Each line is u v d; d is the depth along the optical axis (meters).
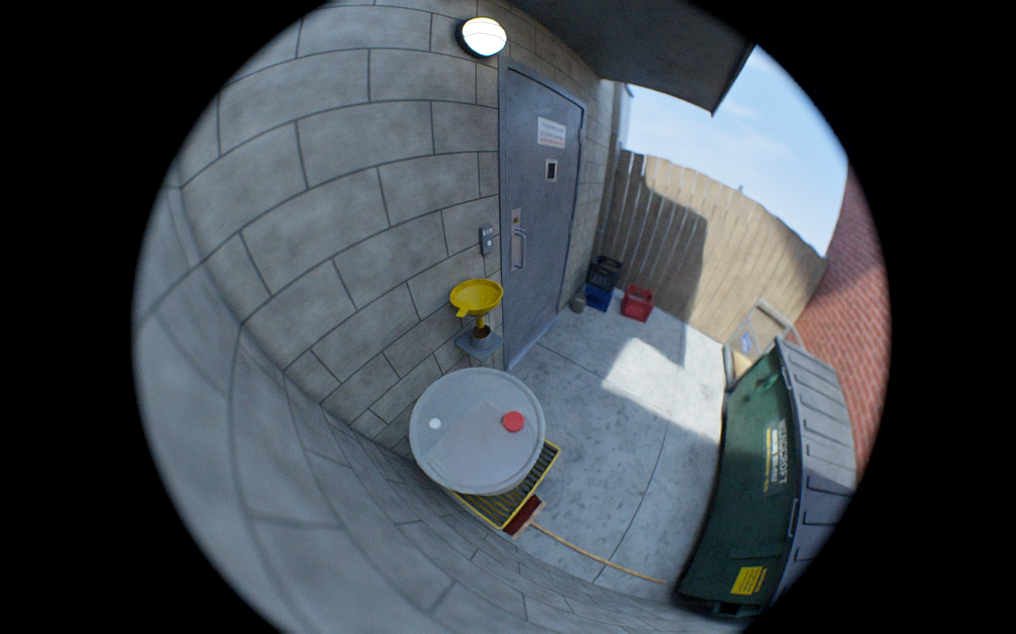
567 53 0.467
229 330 0.182
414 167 0.479
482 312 0.798
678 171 1.329
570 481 1.189
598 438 1.399
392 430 0.928
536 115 0.693
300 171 0.233
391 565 0.177
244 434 0.119
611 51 0.363
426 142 0.452
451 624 0.096
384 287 0.616
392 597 0.102
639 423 1.451
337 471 0.327
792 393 0.472
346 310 0.530
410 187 0.511
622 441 1.362
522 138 0.732
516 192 0.913
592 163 1.392
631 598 0.426
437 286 0.813
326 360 0.521
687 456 1.178
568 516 1.015
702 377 1.701
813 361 0.466
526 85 0.529
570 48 0.441
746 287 1.433
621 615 0.220
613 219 2.165
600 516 0.988
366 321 0.609
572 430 1.458
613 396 1.644
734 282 1.531
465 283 0.908
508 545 0.809
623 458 1.267
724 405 1.430
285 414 0.280
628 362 1.890
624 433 1.406
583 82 0.715
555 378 1.788
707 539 0.533
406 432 1.035
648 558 0.681
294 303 0.375
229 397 0.121
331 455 0.361
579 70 0.616
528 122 0.691
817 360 0.434
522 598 0.271
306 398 0.454
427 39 0.165
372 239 0.504
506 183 0.812
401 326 0.748
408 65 0.218
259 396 0.214
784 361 0.633
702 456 1.142
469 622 0.116
